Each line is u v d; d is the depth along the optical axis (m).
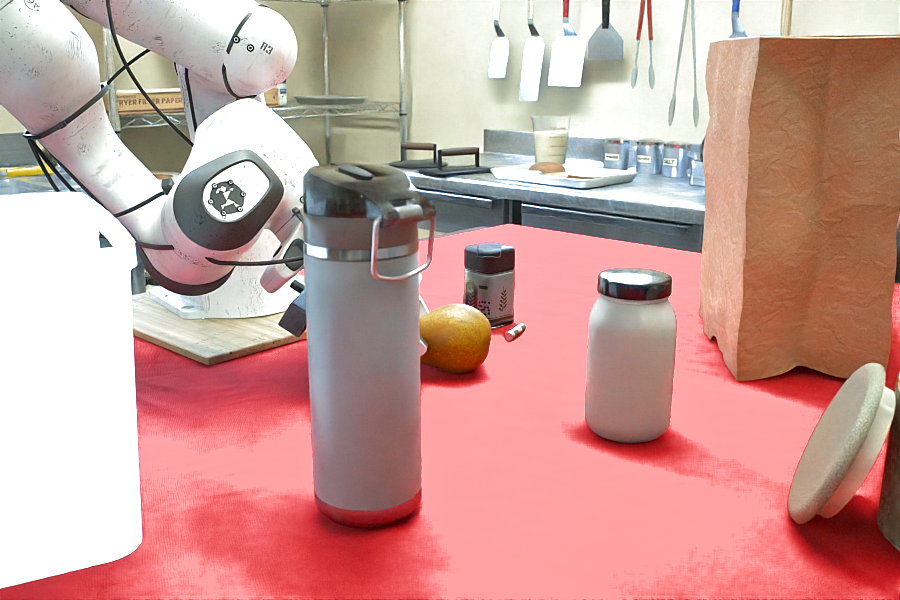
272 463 0.752
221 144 0.879
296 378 0.955
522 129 2.974
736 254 0.954
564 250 1.607
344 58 3.507
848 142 0.886
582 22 2.737
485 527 0.649
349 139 3.576
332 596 0.563
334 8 3.493
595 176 2.241
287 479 0.723
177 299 1.195
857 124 0.881
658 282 0.759
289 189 0.898
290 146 0.906
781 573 0.587
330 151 3.588
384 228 0.585
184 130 3.174
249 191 0.857
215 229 0.838
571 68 2.718
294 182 0.902
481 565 0.599
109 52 2.414
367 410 0.613
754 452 0.773
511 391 0.918
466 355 0.936
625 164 2.546
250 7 1.019
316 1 3.492
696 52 2.501
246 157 0.867
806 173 0.899
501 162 2.773
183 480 0.720
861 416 0.589
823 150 0.900
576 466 0.747
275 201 0.878
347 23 3.458
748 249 0.907
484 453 0.772
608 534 0.639
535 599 0.561
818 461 0.637
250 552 0.614
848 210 0.900
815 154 0.898
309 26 3.489
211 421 0.839
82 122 0.881
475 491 0.704
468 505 0.681
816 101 0.887
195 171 0.851
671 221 2.020
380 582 0.579
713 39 2.459
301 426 0.829
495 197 2.364
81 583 0.574
